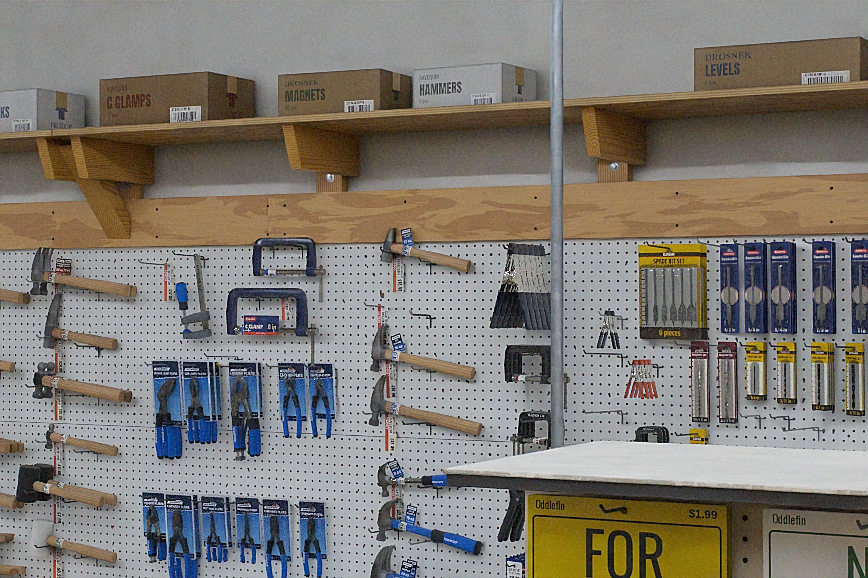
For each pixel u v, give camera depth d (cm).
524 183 488.3
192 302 535.7
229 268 529.3
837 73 424.7
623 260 468.7
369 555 505.3
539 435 480.0
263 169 529.7
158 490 541.2
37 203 562.3
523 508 464.0
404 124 482.7
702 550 208.5
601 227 469.7
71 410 557.6
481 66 469.7
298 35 524.1
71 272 558.1
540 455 223.5
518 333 483.3
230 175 535.4
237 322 527.7
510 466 208.4
